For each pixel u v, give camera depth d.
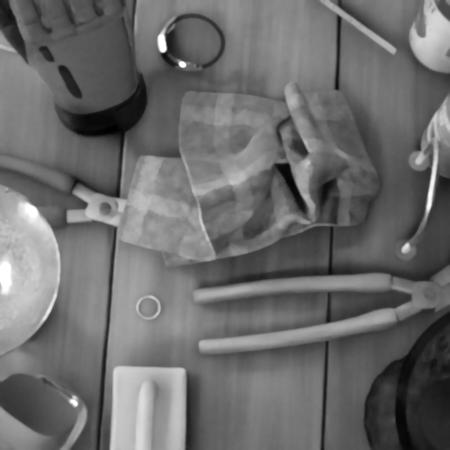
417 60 0.910
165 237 0.859
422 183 0.892
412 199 0.888
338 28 0.938
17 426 0.737
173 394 0.814
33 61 0.794
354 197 0.879
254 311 0.866
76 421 0.775
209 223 0.840
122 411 0.811
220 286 0.859
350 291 0.861
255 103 0.900
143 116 0.902
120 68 0.810
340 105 0.885
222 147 0.886
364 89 0.910
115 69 0.805
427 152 0.837
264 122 0.896
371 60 0.916
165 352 0.858
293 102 0.852
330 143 0.857
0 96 0.906
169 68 0.912
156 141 0.897
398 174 0.893
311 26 0.921
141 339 0.860
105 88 0.822
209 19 0.912
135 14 0.942
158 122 0.901
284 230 0.851
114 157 0.895
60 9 0.737
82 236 0.880
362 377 0.855
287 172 0.868
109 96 0.837
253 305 0.867
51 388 0.795
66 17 0.744
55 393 0.792
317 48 0.917
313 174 0.817
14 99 0.906
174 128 0.899
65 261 0.875
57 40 0.757
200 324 0.863
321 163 0.817
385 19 0.924
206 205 0.821
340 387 0.854
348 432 0.846
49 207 0.871
